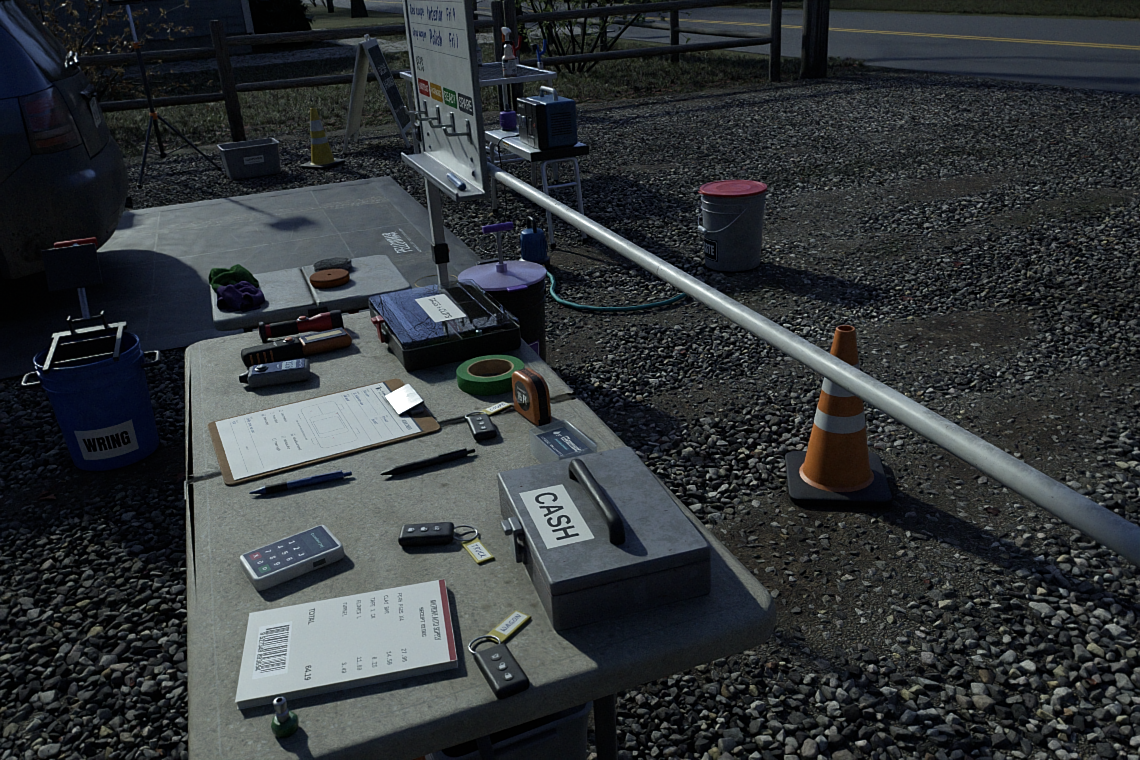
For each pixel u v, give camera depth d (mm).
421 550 1131
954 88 9300
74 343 2988
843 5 22937
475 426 1398
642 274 4486
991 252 4443
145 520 2698
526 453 1339
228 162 7194
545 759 1344
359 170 7319
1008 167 6039
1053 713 1811
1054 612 2080
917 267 4315
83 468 2969
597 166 6891
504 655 928
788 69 11437
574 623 978
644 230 5209
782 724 1839
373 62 7820
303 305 2898
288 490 1285
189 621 1038
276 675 928
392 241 5275
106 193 4473
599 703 1145
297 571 1093
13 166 4054
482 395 1530
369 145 8423
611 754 1179
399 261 4905
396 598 1031
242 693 908
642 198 5888
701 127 8172
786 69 11835
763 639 990
